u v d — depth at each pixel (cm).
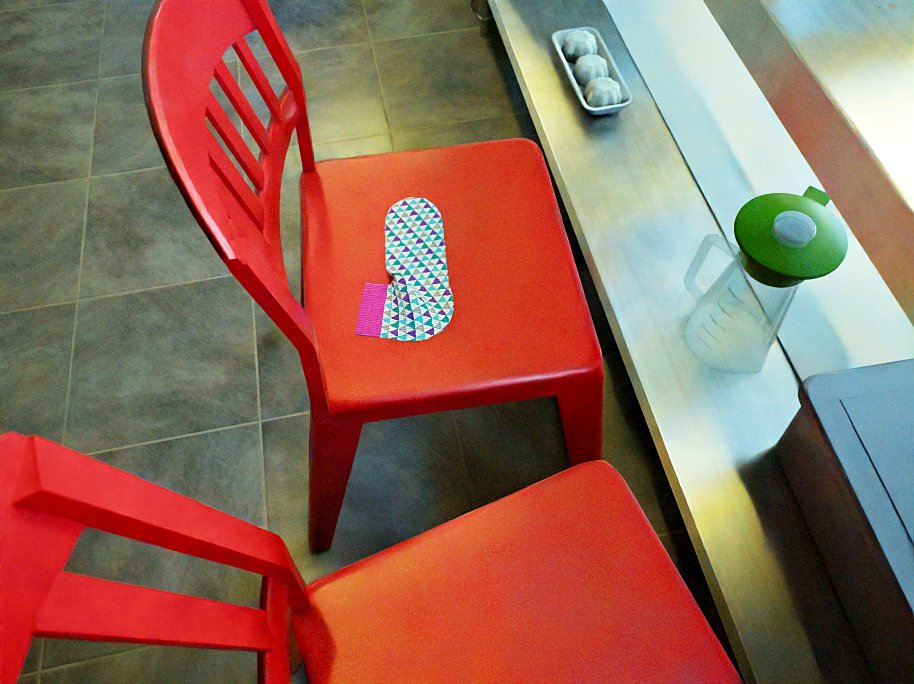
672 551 110.3
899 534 74.8
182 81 60.5
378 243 89.0
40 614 30.6
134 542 111.7
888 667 78.7
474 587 66.8
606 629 64.8
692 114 133.0
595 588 66.7
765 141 129.1
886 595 76.2
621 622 65.1
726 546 90.9
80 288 137.9
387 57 174.2
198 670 102.0
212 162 63.6
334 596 66.1
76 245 143.6
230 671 101.8
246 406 124.2
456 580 67.1
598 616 65.4
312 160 93.3
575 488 71.5
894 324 108.0
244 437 121.0
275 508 114.4
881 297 110.7
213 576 108.9
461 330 82.0
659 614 65.2
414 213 91.2
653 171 125.8
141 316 134.4
